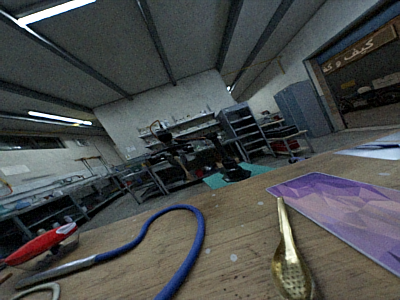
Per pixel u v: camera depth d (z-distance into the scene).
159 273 0.198
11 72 1.370
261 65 3.240
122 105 2.628
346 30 1.850
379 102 3.859
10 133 2.372
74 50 1.359
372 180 0.243
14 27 0.953
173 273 0.190
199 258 0.200
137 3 1.136
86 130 3.699
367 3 1.540
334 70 4.758
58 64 1.454
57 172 2.722
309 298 0.113
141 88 2.488
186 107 2.679
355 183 0.246
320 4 1.858
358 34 1.885
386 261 0.127
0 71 1.323
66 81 1.728
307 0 1.711
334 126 2.691
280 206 0.242
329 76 5.036
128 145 2.730
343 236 0.162
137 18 1.254
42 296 0.228
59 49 1.234
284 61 2.880
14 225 1.847
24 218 1.967
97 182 2.830
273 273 0.141
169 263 0.209
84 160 3.473
